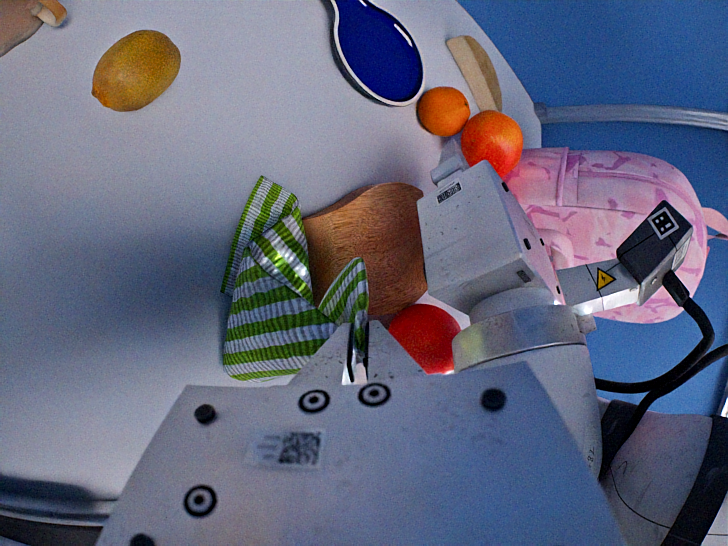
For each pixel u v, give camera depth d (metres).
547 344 0.109
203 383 0.179
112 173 0.122
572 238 0.268
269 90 0.178
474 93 0.346
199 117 0.151
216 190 0.170
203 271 0.173
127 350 0.141
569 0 0.220
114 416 0.133
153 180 0.141
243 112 0.170
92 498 0.110
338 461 0.051
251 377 0.175
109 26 0.086
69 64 0.078
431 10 0.276
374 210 0.234
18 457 0.069
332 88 0.212
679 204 0.161
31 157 0.079
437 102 0.252
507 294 0.139
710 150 0.253
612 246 0.237
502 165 0.262
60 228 0.104
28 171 0.080
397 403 0.064
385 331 0.129
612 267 0.108
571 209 0.245
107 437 0.128
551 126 0.561
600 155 0.235
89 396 0.121
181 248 0.161
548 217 0.273
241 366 0.170
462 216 0.146
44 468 0.085
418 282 0.283
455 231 0.146
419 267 0.281
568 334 0.111
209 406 0.065
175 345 0.164
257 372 0.169
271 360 0.158
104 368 0.130
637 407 0.110
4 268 0.076
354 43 0.207
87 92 0.095
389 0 0.230
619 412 0.120
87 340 0.122
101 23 0.081
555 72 0.407
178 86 0.136
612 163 0.218
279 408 0.066
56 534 0.054
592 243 0.252
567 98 0.472
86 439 0.116
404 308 0.274
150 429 0.152
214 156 0.165
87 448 0.115
